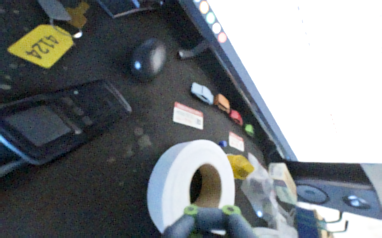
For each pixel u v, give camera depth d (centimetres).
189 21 35.5
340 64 22.1
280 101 32.2
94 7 17.8
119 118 14.2
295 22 20.6
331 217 331.5
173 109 23.0
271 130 41.3
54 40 13.7
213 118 31.3
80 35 15.6
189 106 26.3
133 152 16.4
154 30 24.9
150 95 20.4
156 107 20.6
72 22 15.2
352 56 20.7
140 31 22.4
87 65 15.3
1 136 8.6
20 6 12.6
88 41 16.1
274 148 46.8
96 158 13.7
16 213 9.6
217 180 20.2
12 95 10.9
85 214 12.0
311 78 25.5
